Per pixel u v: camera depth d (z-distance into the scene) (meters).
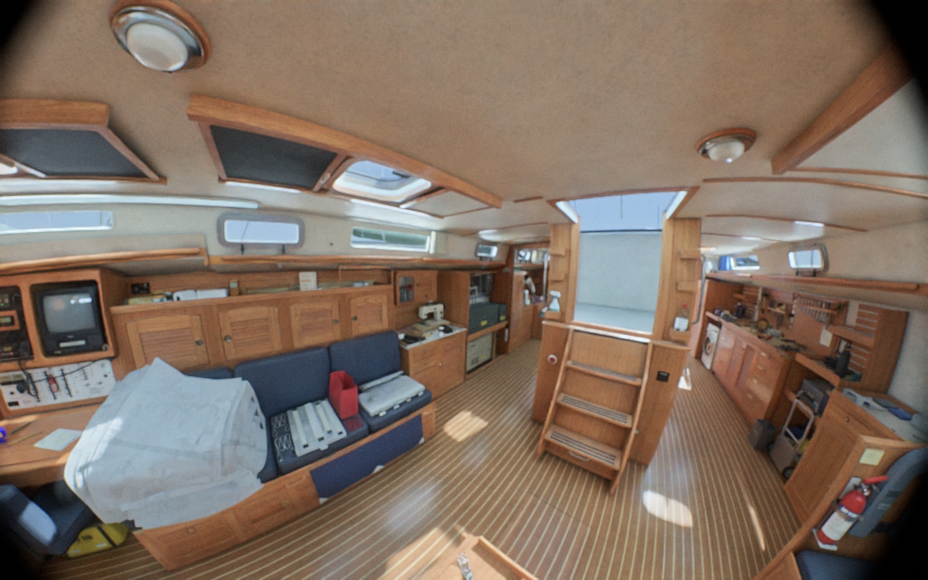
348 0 0.179
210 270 1.190
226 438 0.643
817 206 0.378
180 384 0.686
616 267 2.260
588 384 1.435
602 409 1.288
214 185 0.663
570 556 0.721
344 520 0.918
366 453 1.209
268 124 0.384
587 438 1.317
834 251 0.495
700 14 0.121
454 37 0.257
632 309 2.163
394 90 0.381
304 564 0.631
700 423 1.445
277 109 0.380
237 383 0.864
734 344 1.789
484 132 0.546
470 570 0.372
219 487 0.568
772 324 1.489
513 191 1.033
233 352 1.088
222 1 0.120
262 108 0.363
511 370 2.947
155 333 0.753
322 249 1.409
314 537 0.781
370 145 0.592
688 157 0.476
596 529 0.835
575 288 1.664
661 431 1.142
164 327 0.790
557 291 1.779
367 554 0.752
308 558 0.665
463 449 1.564
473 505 1.085
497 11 0.207
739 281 2.152
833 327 0.588
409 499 1.113
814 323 0.868
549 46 0.257
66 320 0.375
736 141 0.309
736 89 0.201
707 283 2.659
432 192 1.084
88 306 0.470
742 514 0.568
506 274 3.332
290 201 1.007
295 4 0.165
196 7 0.110
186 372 0.875
